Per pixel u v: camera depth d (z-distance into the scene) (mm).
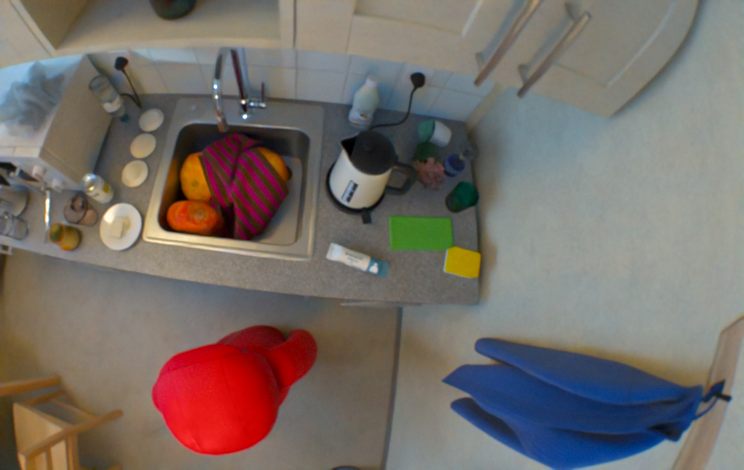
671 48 173
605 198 441
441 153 970
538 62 342
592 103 374
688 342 162
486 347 672
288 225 1074
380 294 839
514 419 460
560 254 568
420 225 893
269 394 751
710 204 154
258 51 830
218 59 637
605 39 259
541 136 657
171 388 713
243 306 1702
